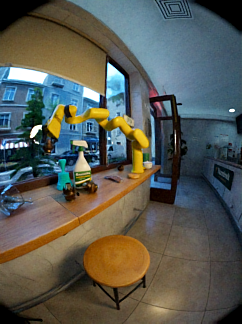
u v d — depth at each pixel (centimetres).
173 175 171.8
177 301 22.9
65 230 24.7
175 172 169.0
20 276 15.6
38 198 38.5
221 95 144.9
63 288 27.1
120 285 21.2
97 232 75.6
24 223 20.2
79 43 45.4
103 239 46.7
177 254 73.2
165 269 59.1
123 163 139.5
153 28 41.0
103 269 28.5
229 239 60.1
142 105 137.9
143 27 42.1
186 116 357.0
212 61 61.0
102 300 32.3
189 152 380.7
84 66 61.5
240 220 63.0
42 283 25.1
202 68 91.0
